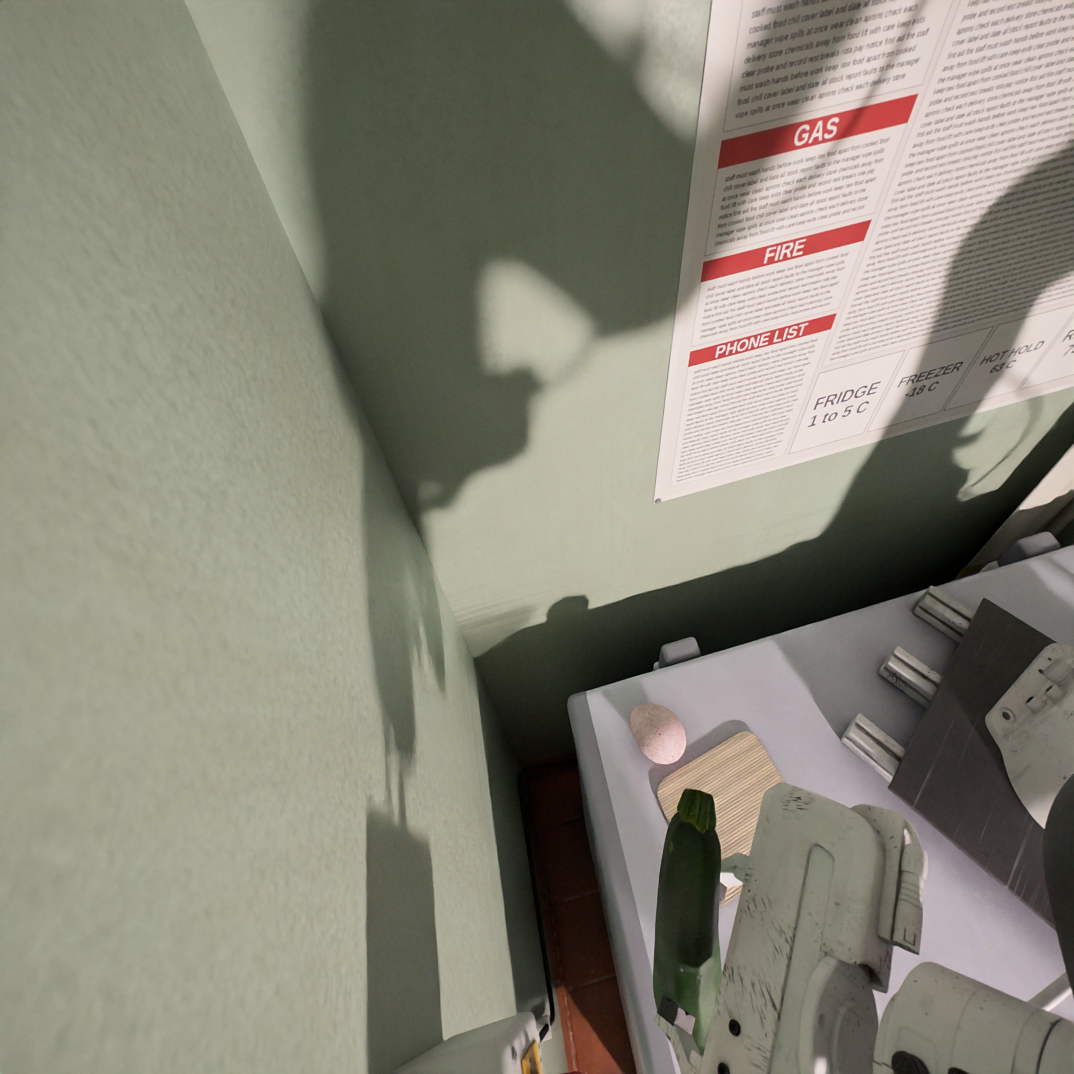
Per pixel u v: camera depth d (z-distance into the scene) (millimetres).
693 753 649
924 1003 206
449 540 599
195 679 164
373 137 310
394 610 415
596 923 1265
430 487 531
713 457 601
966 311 529
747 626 1002
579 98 320
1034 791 543
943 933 536
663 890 309
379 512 429
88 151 163
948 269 484
